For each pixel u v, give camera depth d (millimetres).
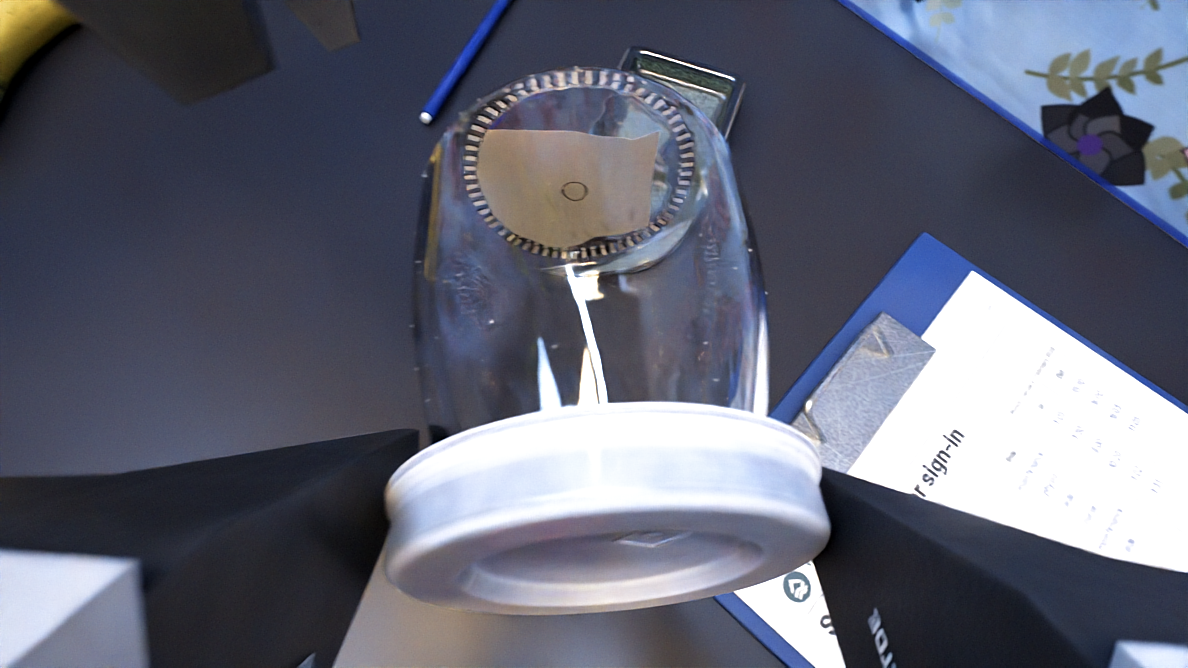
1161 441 301
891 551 69
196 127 356
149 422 277
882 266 345
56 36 381
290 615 61
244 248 322
